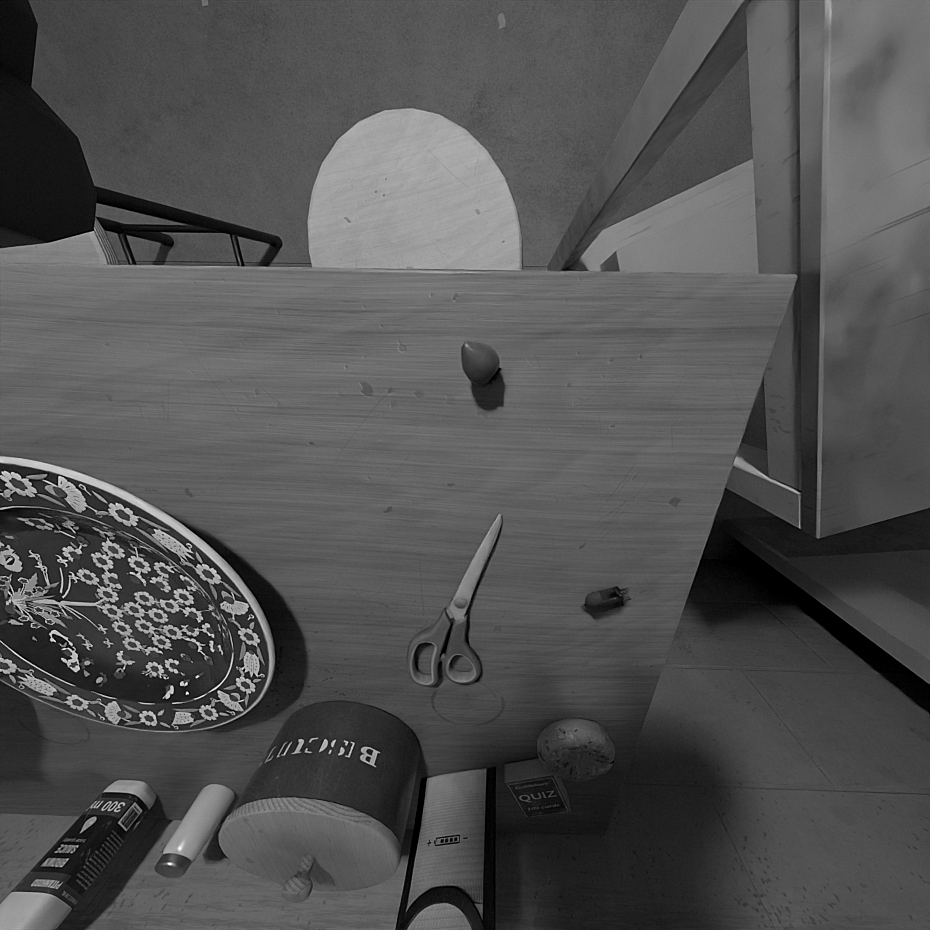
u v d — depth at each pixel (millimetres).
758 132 193
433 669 309
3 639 279
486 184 399
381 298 193
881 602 693
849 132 160
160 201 767
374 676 332
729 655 771
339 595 289
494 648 312
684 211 638
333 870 305
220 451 235
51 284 194
